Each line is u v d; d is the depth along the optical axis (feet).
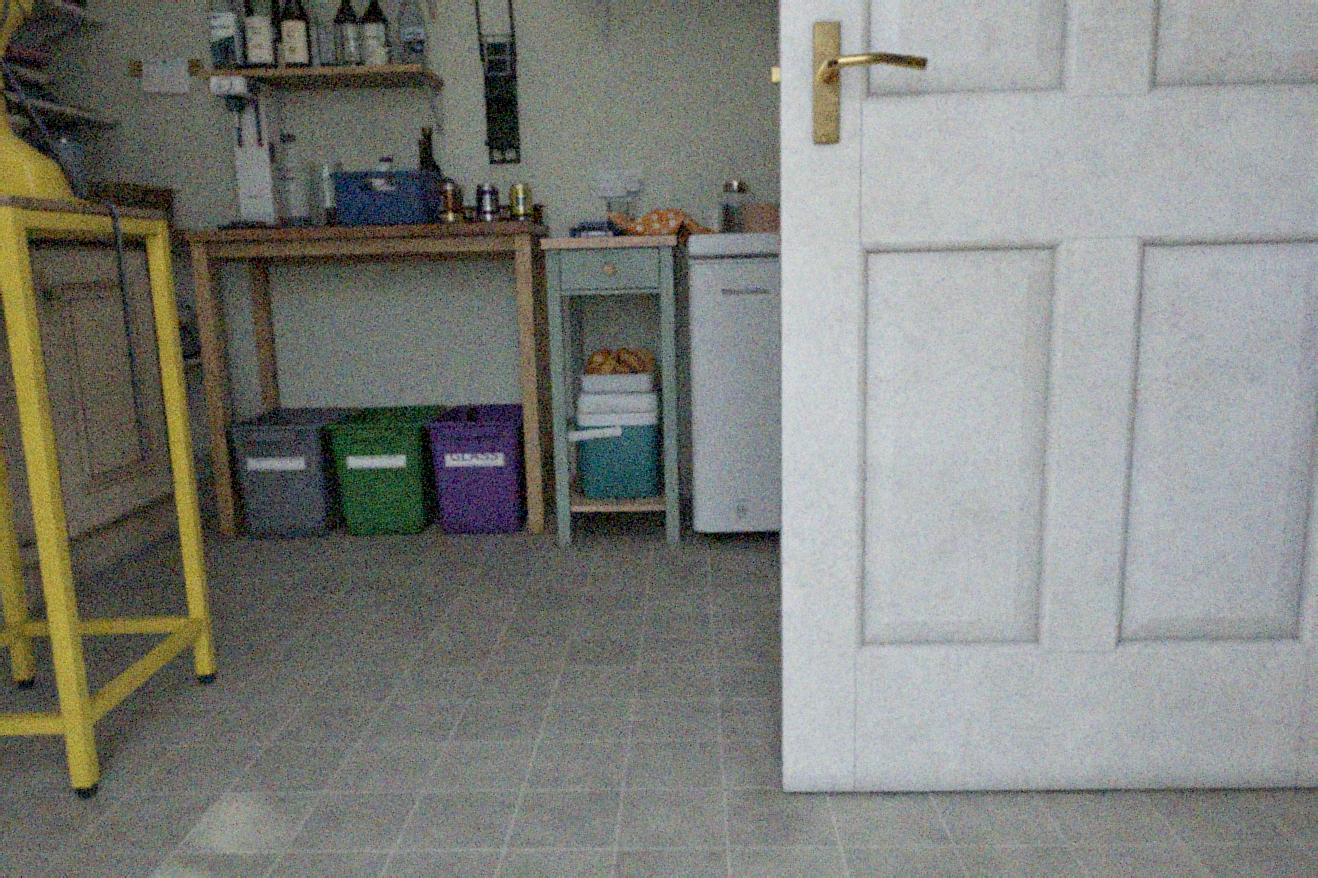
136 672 5.329
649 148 10.134
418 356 10.576
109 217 5.173
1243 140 4.163
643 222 8.563
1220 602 4.535
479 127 10.139
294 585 8.105
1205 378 4.356
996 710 4.643
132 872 4.272
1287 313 4.297
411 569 8.456
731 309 8.479
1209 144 4.169
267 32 9.368
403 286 10.447
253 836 4.521
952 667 4.611
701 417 8.653
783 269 4.304
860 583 4.562
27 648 6.173
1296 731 4.625
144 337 8.887
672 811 4.641
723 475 8.740
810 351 4.365
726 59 9.961
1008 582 4.544
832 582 4.551
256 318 10.369
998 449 4.435
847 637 4.596
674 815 4.607
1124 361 4.340
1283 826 4.399
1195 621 4.562
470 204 10.279
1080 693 4.618
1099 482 4.438
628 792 4.816
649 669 6.262
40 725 4.801
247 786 4.961
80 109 9.928
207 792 4.913
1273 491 4.438
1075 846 4.290
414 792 4.865
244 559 8.872
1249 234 4.231
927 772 4.708
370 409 10.435
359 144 10.199
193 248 9.081
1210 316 4.307
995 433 4.422
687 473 10.713
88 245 8.191
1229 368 4.345
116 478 8.447
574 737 5.389
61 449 7.686
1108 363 4.343
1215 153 4.175
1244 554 4.493
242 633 7.060
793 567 4.543
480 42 9.864
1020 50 4.133
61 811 4.772
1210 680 4.591
